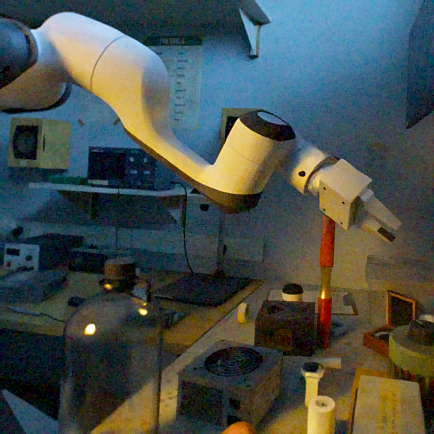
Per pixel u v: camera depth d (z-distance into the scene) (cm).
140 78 55.6
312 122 154.2
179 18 159.3
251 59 159.7
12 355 175.6
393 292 103.2
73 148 173.6
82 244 165.0
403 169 147.1
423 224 145.1
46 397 145.5
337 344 98.4
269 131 59.0
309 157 64.5
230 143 59.9
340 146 151.8
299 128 155.0
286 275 153.9
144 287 134.1
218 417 63.9
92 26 55.5
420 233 145.2
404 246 146.1
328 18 154.5
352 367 87.1
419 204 145.6
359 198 59.5
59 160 168.3
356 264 149.1
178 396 66.5
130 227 167.1
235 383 63.8
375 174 148.7
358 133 150.7
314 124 154.0
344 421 68.0
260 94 158.5
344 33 153.1
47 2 149.5
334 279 150.4
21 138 161.8
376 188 148.7
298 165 64.5
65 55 53.8
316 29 155.2
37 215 175.7
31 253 145.1
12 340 175.8
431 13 76.2
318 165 64.2
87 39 54.1
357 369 83.0
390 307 104.8
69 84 64.2
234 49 161.3
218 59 162.4
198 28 164.5
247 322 109.7
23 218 177.0
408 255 145.7
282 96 156.8
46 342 172.6
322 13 155.0
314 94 154.4
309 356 91.1
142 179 140.3
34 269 144.6
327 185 60.3
